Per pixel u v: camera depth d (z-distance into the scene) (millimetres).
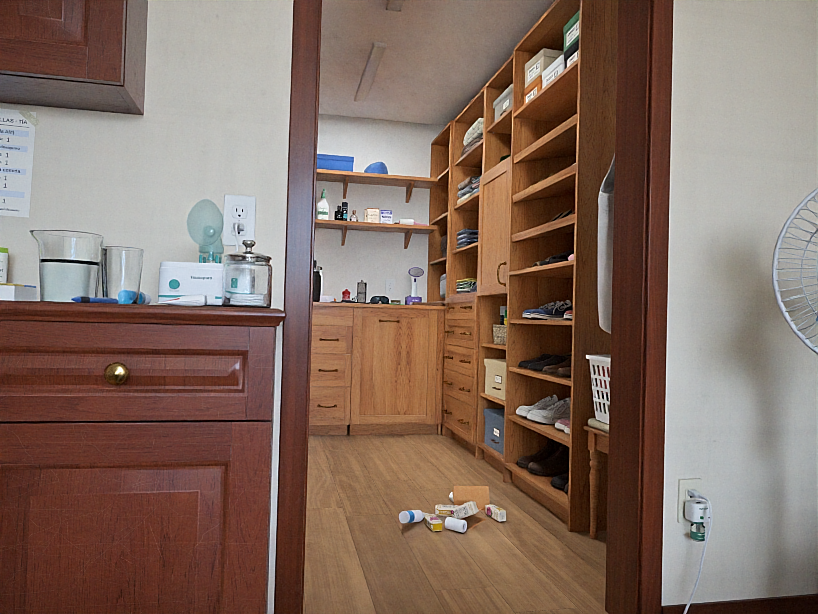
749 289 1637
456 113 4504
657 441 1558
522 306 3046
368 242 4655
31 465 882
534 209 3066
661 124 1572
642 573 1546
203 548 932
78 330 896
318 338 4029
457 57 3540
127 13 1164
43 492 886
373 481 2969
